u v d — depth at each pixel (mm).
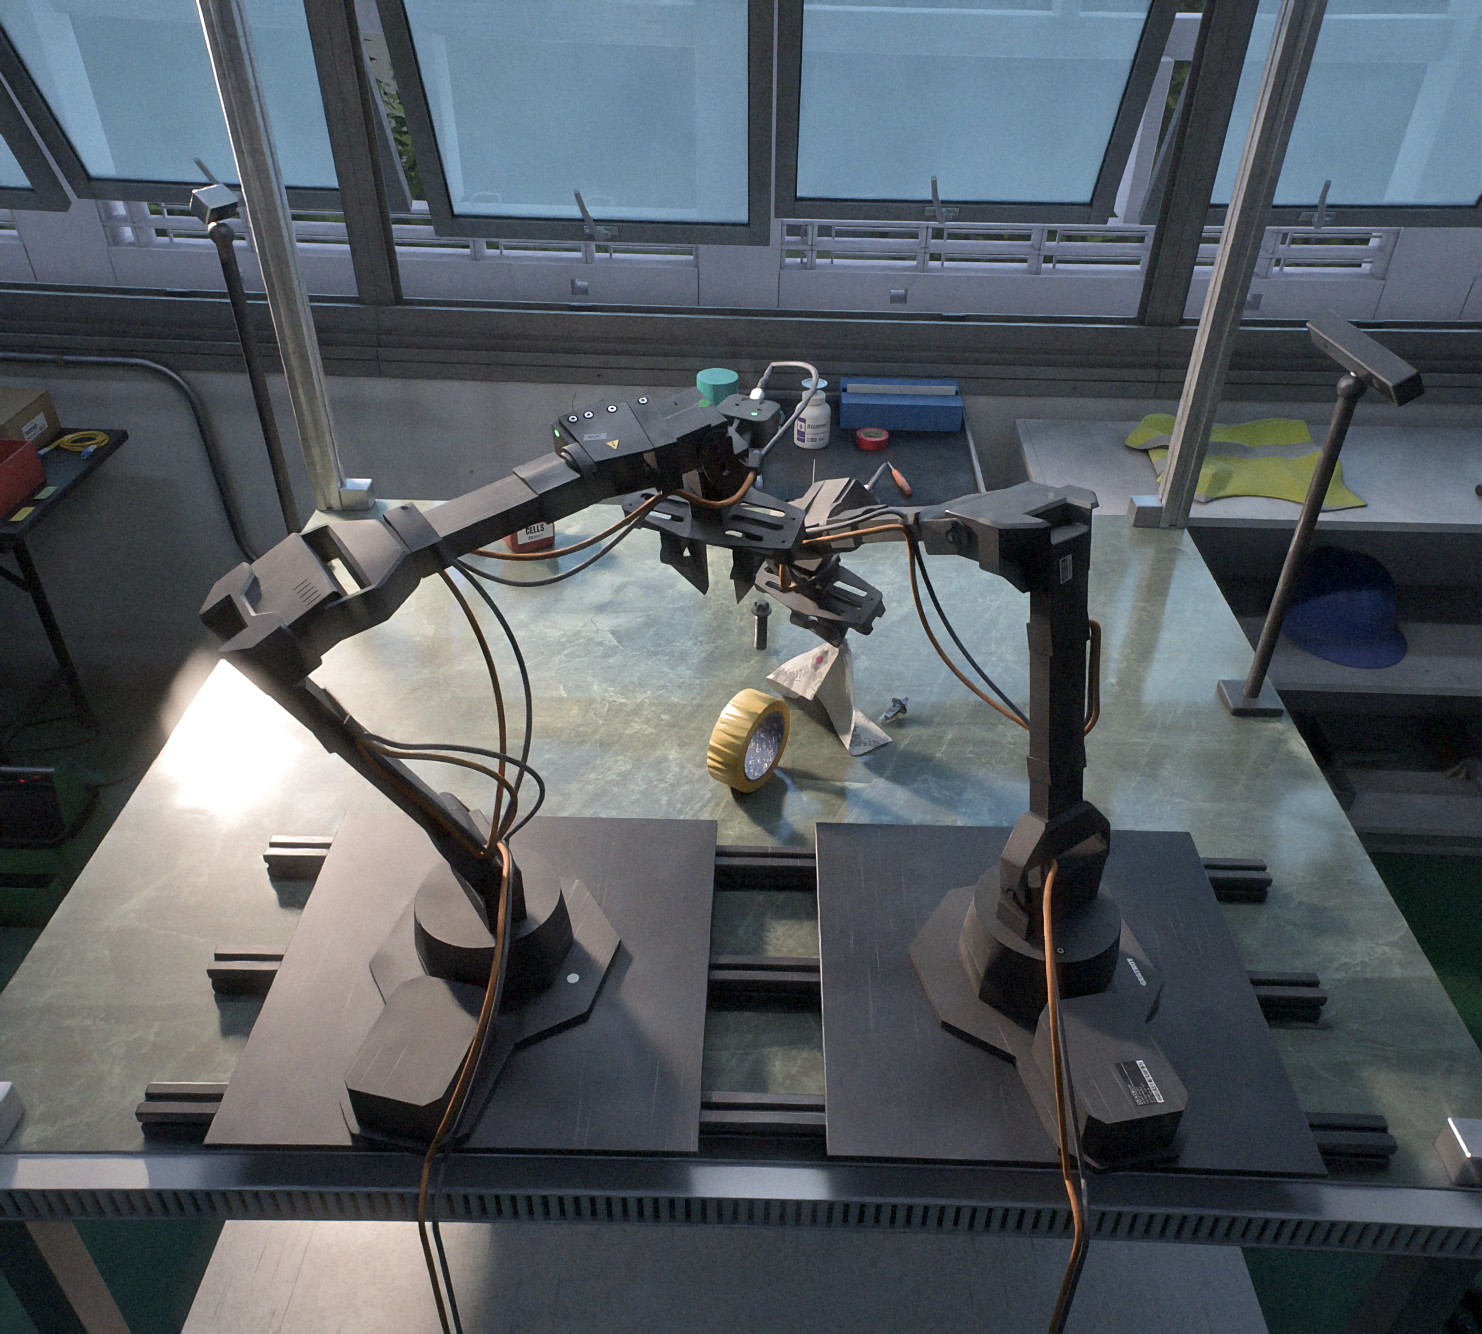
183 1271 1782
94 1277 1202
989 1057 1035
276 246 1633
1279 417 2273
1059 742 965
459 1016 996
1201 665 1564
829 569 1227
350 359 2370
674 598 1677
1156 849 1240
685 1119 983
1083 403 2364
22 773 2221
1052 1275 1547
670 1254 1560
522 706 1477
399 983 1079
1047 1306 1516
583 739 1428
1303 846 1299
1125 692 1515
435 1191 924
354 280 3684
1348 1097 1054
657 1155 998
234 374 2403
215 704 1474
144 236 3664
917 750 1419
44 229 3641
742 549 1013
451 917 1045
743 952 1170
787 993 1116
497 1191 975
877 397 2237
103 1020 1103
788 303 3667
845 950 1127
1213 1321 1507
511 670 1537
